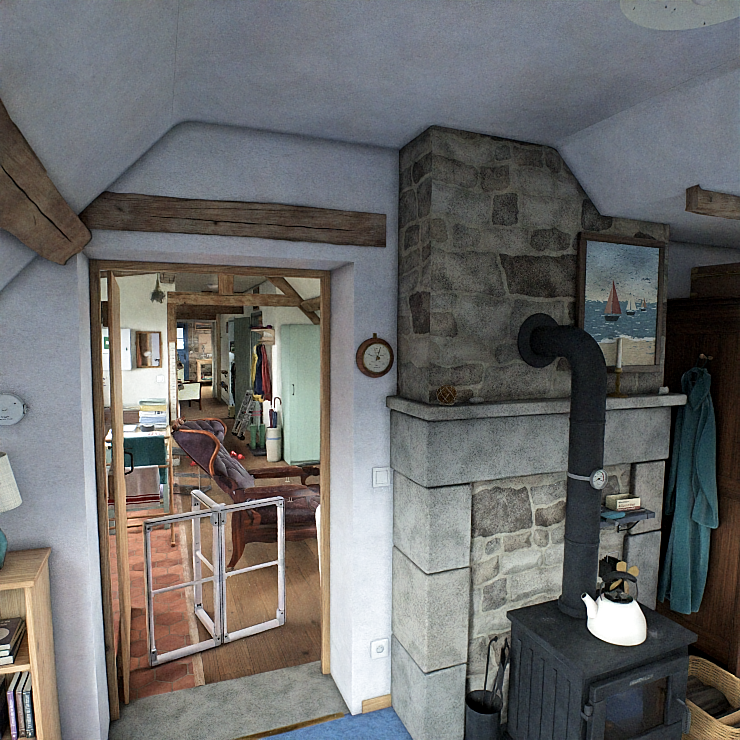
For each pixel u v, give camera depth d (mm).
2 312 1746
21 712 1645
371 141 2133
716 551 2538
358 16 1274
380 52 1444
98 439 2181
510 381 2167
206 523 4764
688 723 1758
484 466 2109
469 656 2197
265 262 2229
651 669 1739
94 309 2140
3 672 1579
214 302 6868
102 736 2015
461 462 2068
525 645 1931
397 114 1864
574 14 1248
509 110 1815
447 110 1825
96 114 1275
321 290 2507
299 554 4116
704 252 2969
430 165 1977
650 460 2462
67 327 1823
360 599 2321
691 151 1757
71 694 1908
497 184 2077
